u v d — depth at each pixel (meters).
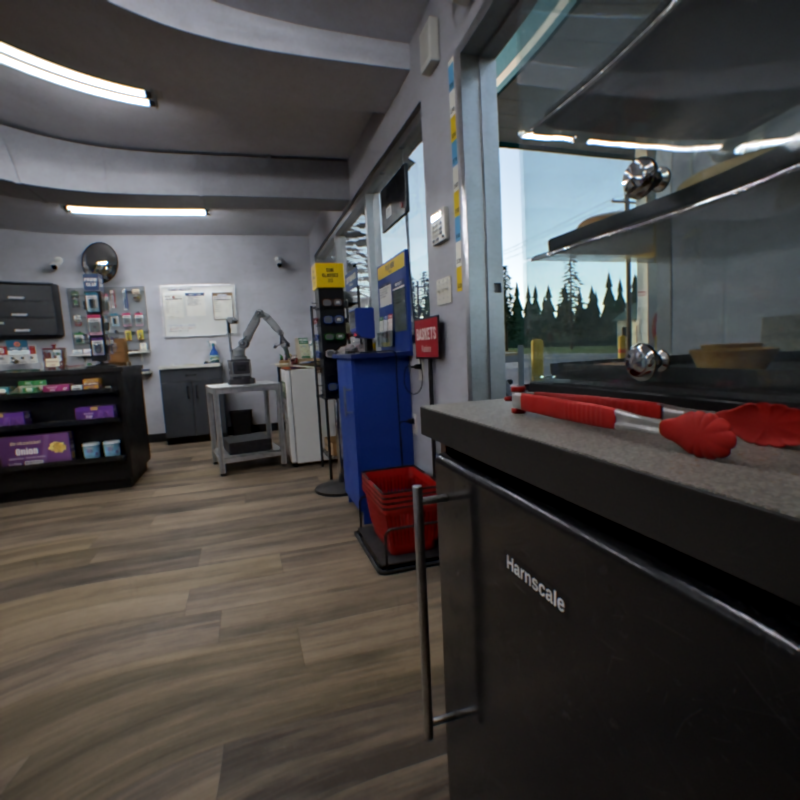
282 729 1.236
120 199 3.354
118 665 1.541
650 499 0.274
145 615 1.828
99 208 4.250
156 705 1.355
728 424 0.278
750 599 0.246
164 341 5.690
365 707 1.301
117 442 3.553
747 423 0.330
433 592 1.909
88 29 2.075
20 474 3.470
